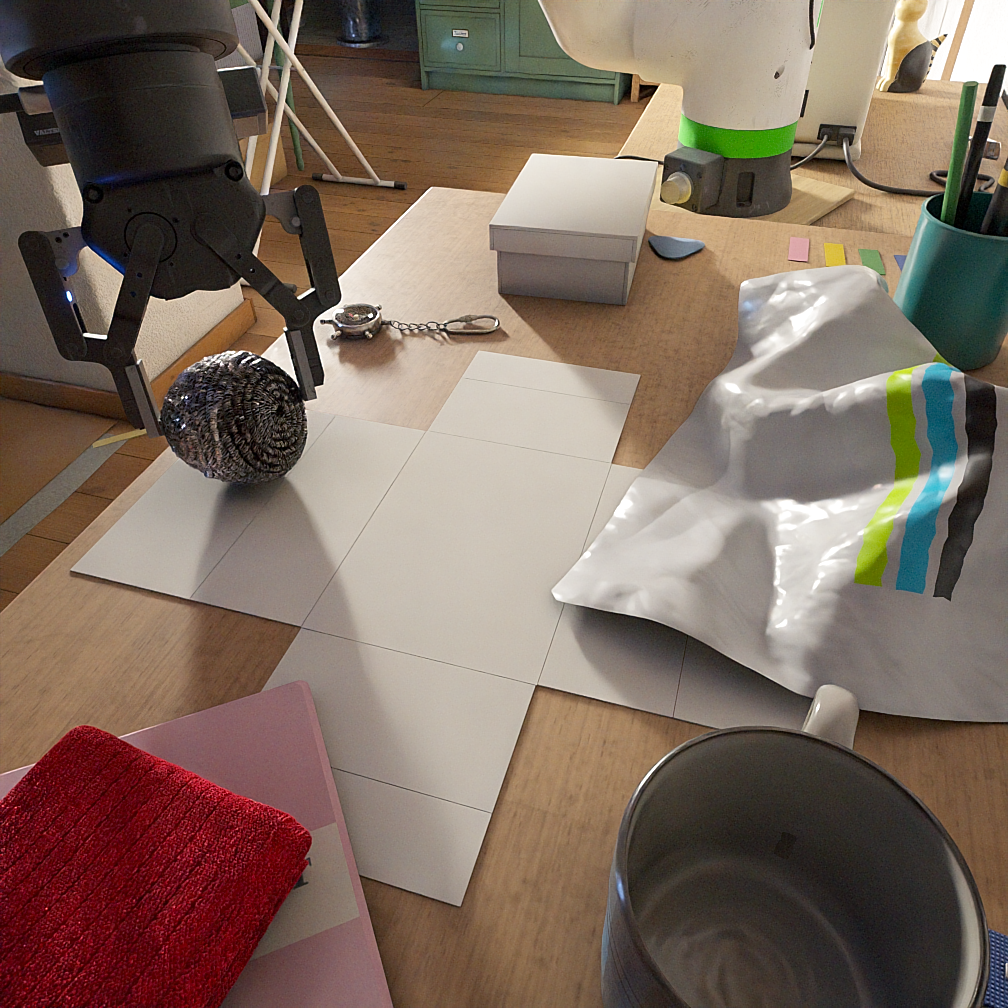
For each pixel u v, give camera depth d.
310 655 0.356
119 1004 0.212
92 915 0.230
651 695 0.339
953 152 0.454
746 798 0.259
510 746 0.321
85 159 0.354
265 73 2.484
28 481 1.794
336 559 0.400
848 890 0.258
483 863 0.287
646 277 0.627
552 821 0.299
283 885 0.249
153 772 0.267
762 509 0.413
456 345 0.554
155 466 0.458
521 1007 0.253
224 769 0.302
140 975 0.218
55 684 0.347
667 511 0.413
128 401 0.403
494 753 0.319
